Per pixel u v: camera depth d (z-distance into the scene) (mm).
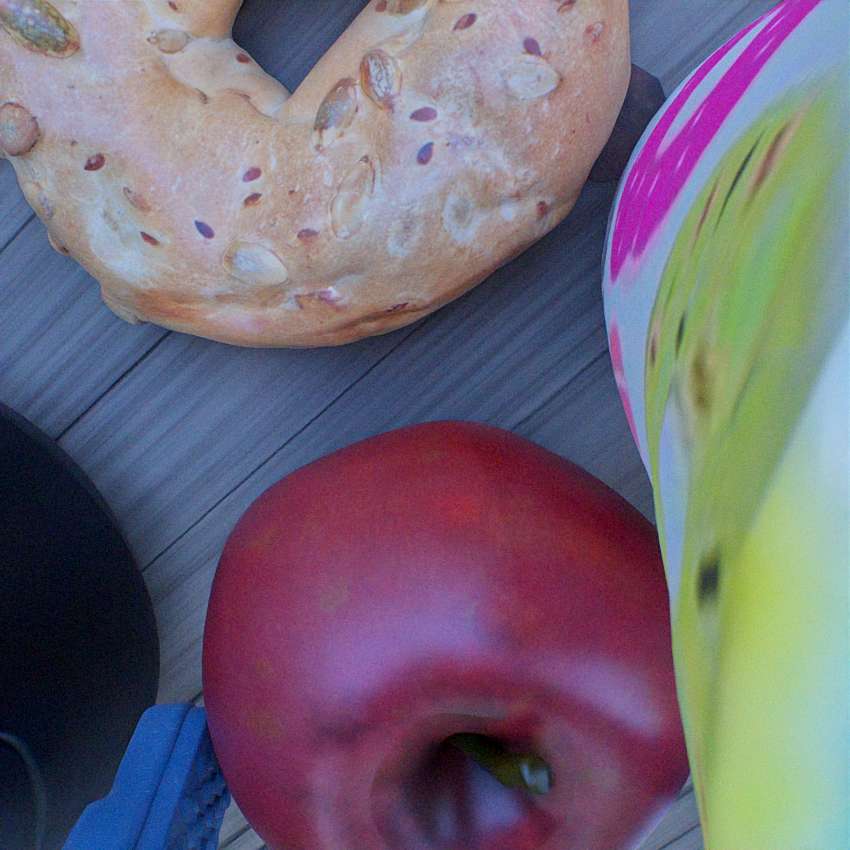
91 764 159
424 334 172
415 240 136
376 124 135
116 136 139
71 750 150
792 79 54
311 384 177
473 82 131
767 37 84
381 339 173
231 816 201
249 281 142
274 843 132
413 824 126
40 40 136
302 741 120
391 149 134
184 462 184
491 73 130
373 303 142
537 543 122
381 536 123
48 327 181
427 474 128
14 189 175
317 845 126
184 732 146
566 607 119
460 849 129
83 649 153
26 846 145
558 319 168
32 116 136
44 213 145
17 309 181
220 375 179
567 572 121
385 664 118
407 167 134
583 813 126
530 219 140
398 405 175
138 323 157
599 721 120
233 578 131
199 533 187
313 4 161
